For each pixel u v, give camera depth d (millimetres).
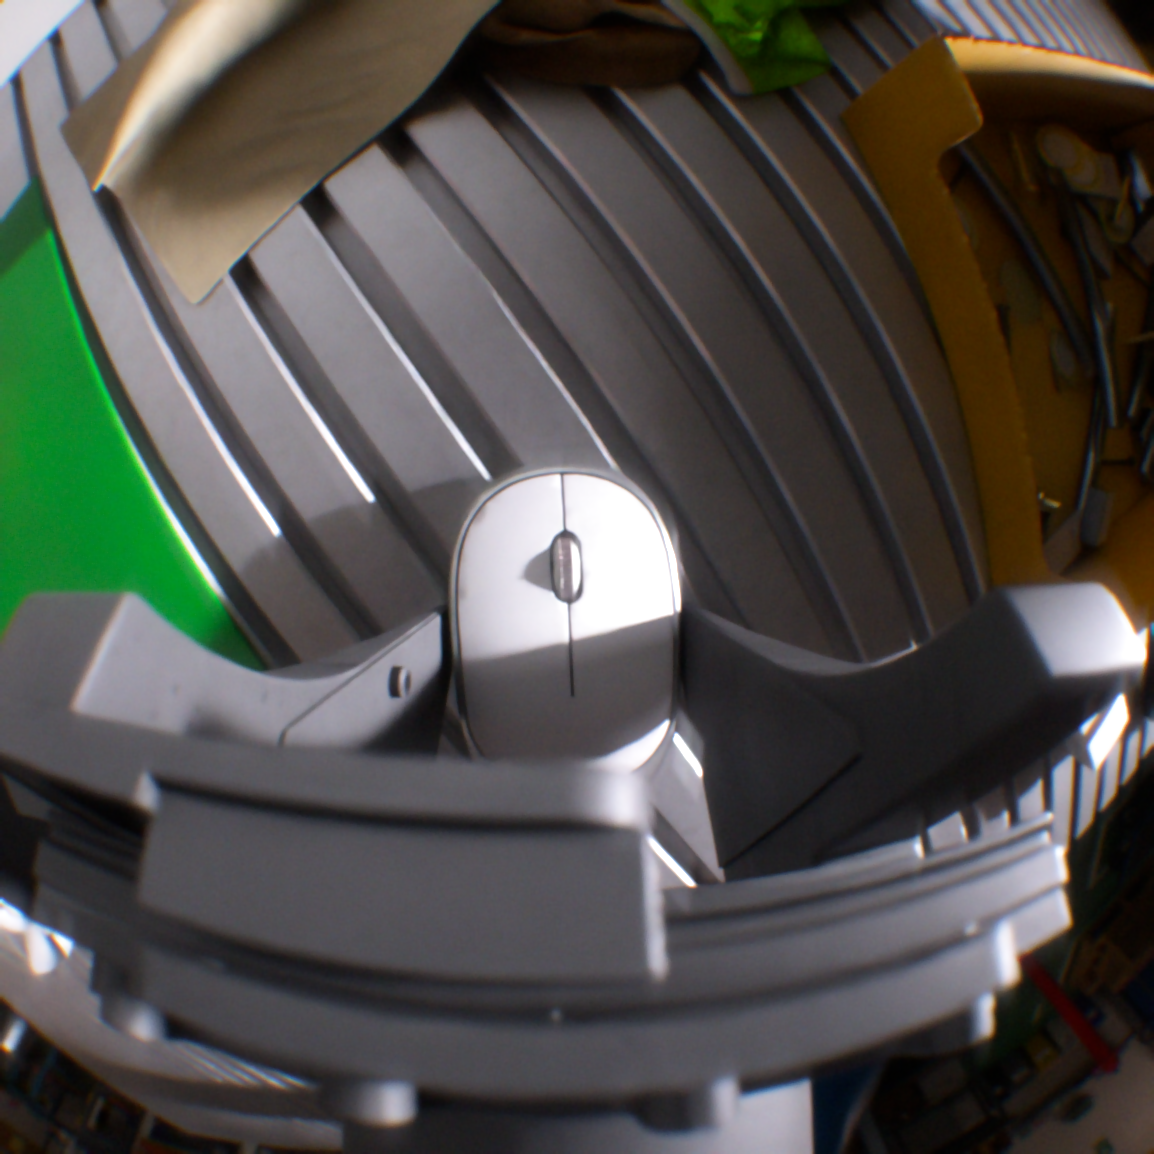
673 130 123
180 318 122
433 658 124
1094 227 122
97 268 110
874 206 136
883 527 168
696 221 142
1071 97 80
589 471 132
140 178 102
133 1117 870
